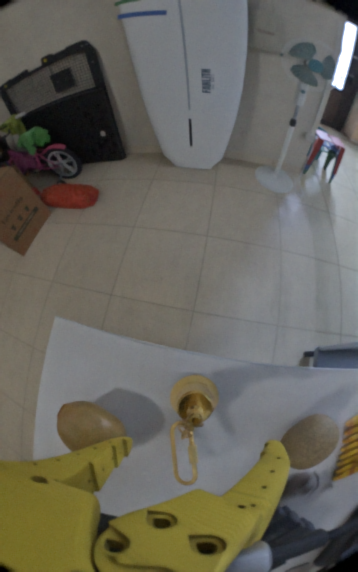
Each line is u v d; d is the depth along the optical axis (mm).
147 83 774
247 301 1048
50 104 974
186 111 939
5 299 1252
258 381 139
